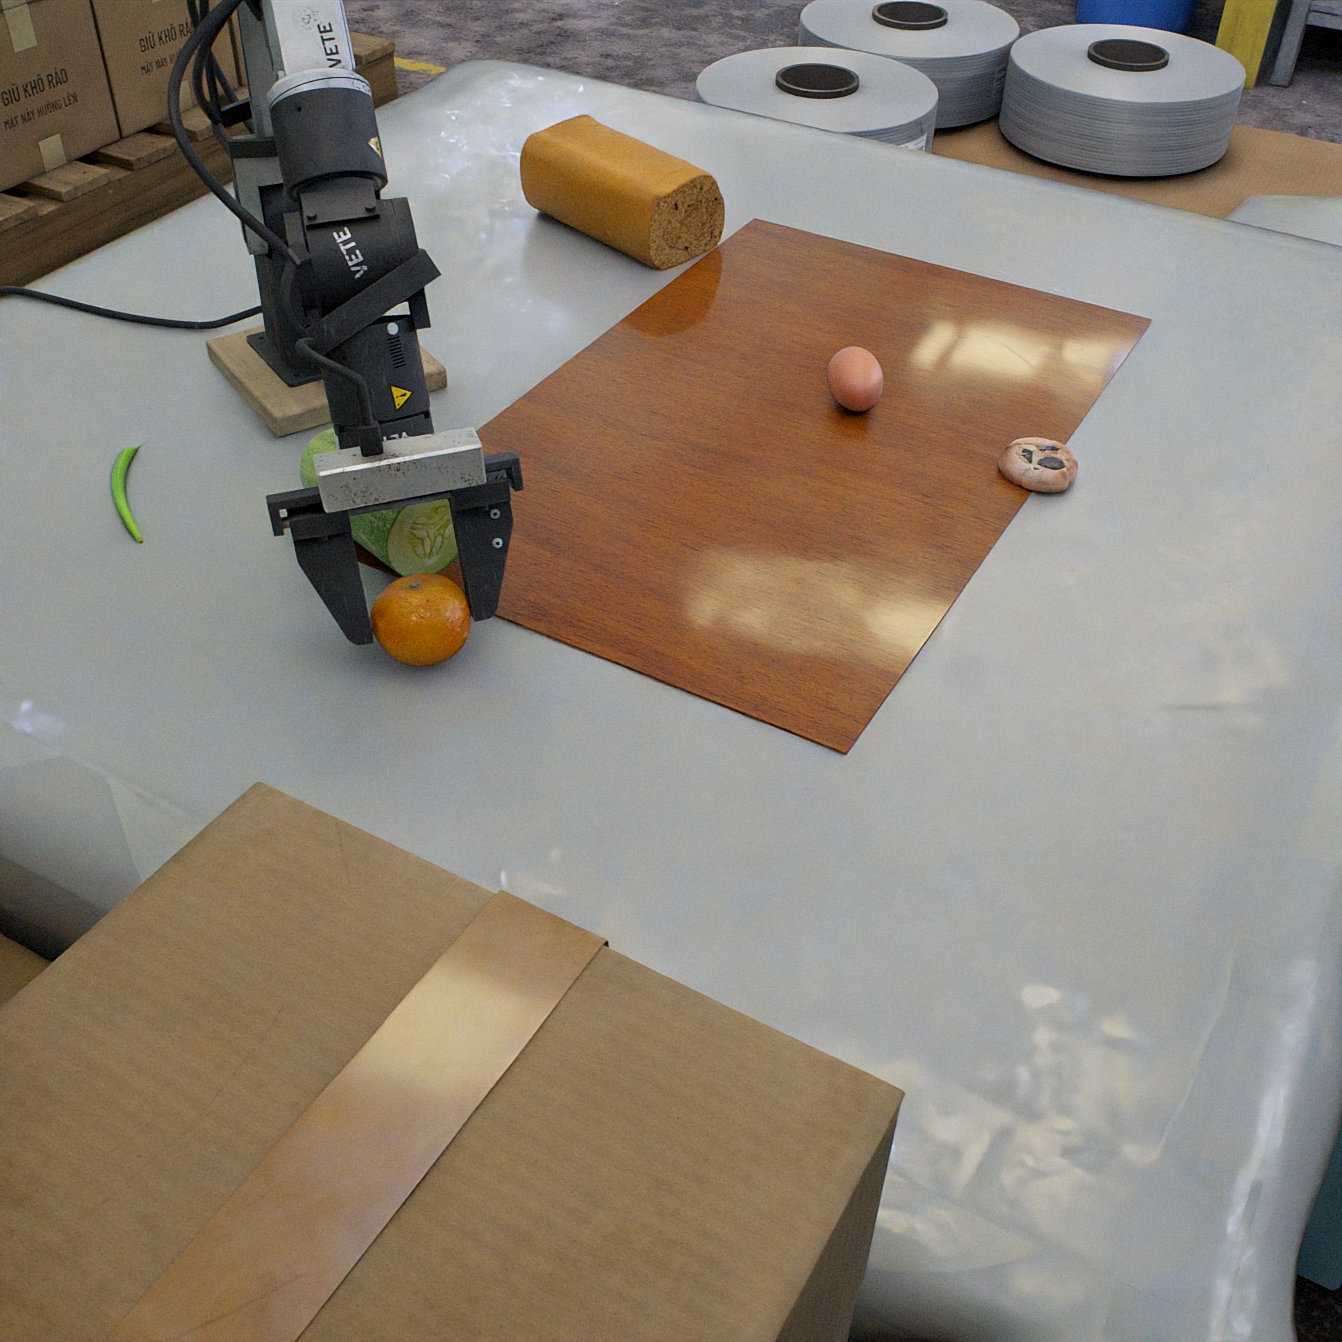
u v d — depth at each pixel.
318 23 0.822
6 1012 0.522
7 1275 0.449
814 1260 0.458
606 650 0.929
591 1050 0.514
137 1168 0.477
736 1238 0.463
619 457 1.099
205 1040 0.514
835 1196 0.474
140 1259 0.454
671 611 0.960
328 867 0.576
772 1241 0.462
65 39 2.539
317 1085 0.501
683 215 1.326
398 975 0.537
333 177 0.850
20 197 2.825
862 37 2.368
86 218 2.603
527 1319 0.442
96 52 2.603
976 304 1.298
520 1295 0.447
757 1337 0.439
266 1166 0.477
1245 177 2.287
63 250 2.582
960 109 2.374
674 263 1.349
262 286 1.155
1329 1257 1.014
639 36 3.610
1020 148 2.323
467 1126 0.491
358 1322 0.440
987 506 1.059
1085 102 2.202
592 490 1.065
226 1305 0.442
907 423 1.143
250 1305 0.442
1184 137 2.218
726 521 1.038
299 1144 0.483
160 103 2.767
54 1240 0.458
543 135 1.382
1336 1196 1.013
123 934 0.549
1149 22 3.617
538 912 0.559
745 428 1.133
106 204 2.632
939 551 1.016
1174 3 3.595
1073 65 2.282
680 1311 0.445
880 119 2.098
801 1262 0.457
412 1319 0.441
